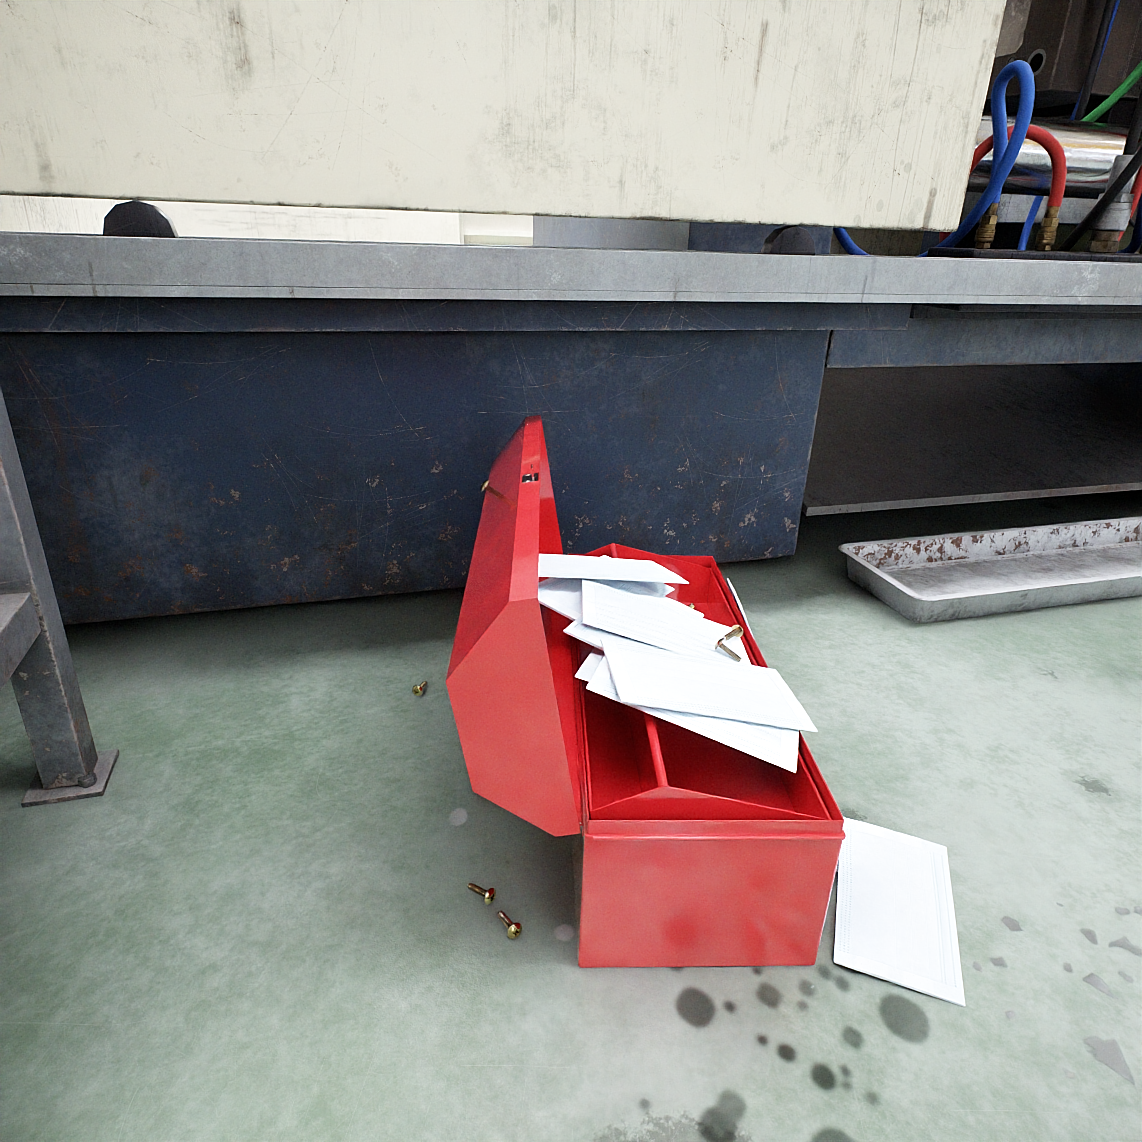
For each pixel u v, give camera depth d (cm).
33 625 68.5
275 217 328.5
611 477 117.2
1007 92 153.6
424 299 84.0
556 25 73.1
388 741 86.2
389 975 59.8
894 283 91.7
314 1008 57.1
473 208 77.3
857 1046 55.9
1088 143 130.1
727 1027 56.9
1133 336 135.4
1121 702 98.7
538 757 52.5
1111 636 115.1
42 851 69.9
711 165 82.2
